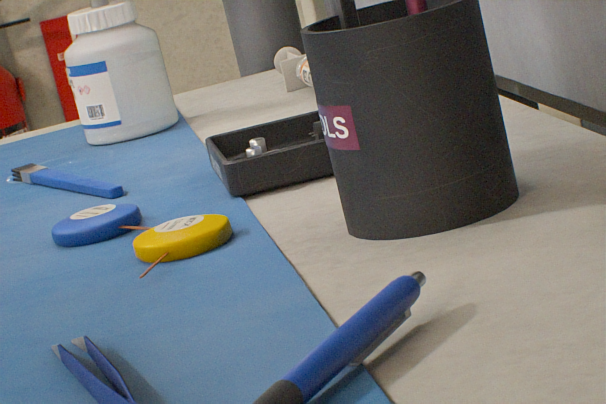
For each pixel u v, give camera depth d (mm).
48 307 620
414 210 598
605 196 595
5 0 2544
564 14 663
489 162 604
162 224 670
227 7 1193
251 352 502
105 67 969
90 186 828
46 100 2585
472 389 430
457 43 591
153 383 494
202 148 894
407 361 465
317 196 711
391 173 597
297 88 1040
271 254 619
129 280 632
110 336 558
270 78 1125
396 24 582
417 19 582
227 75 2627
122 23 977
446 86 590
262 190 740
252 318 539
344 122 601
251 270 602
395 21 581
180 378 493
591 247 534
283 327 520
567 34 666
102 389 474
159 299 592
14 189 907
